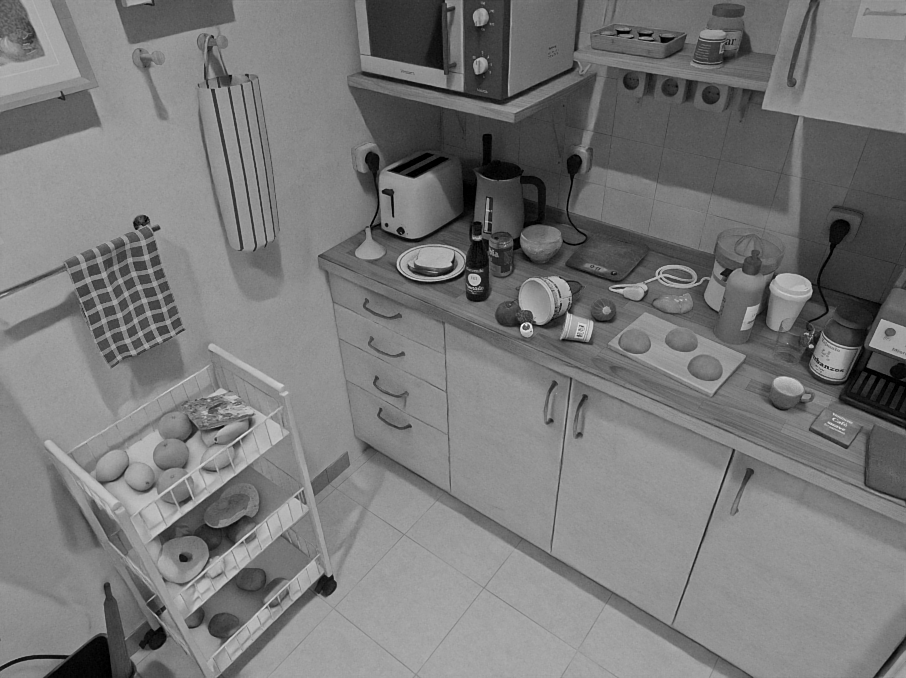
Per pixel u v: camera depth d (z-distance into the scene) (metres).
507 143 2.005
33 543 1.488
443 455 2.060
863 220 1.500
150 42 1.296
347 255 1.881
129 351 1.438
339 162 1.828
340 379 2.192
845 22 1.069
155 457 1.469
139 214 1.408
